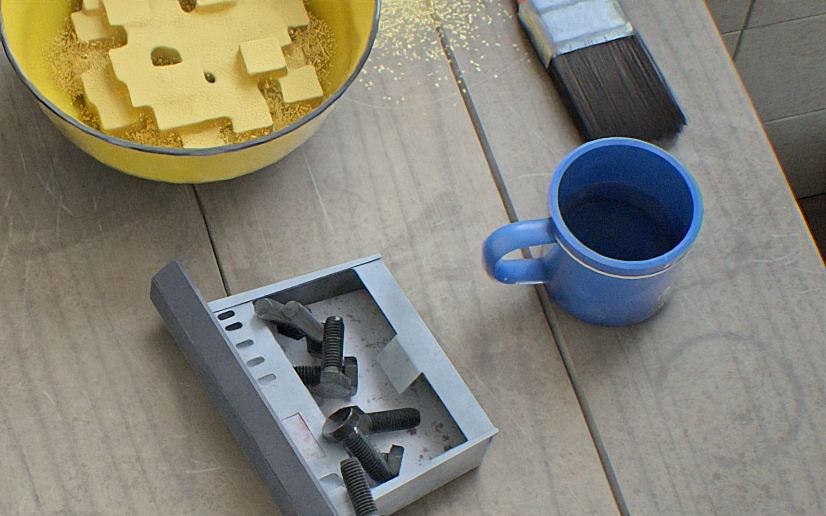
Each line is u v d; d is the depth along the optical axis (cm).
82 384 106.0
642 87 112.3
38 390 105.9
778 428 104.7
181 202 110.9
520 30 115.9
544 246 106.0
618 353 106.7
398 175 111.6
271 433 100.5
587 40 113.5
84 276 108.9
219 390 102.6
